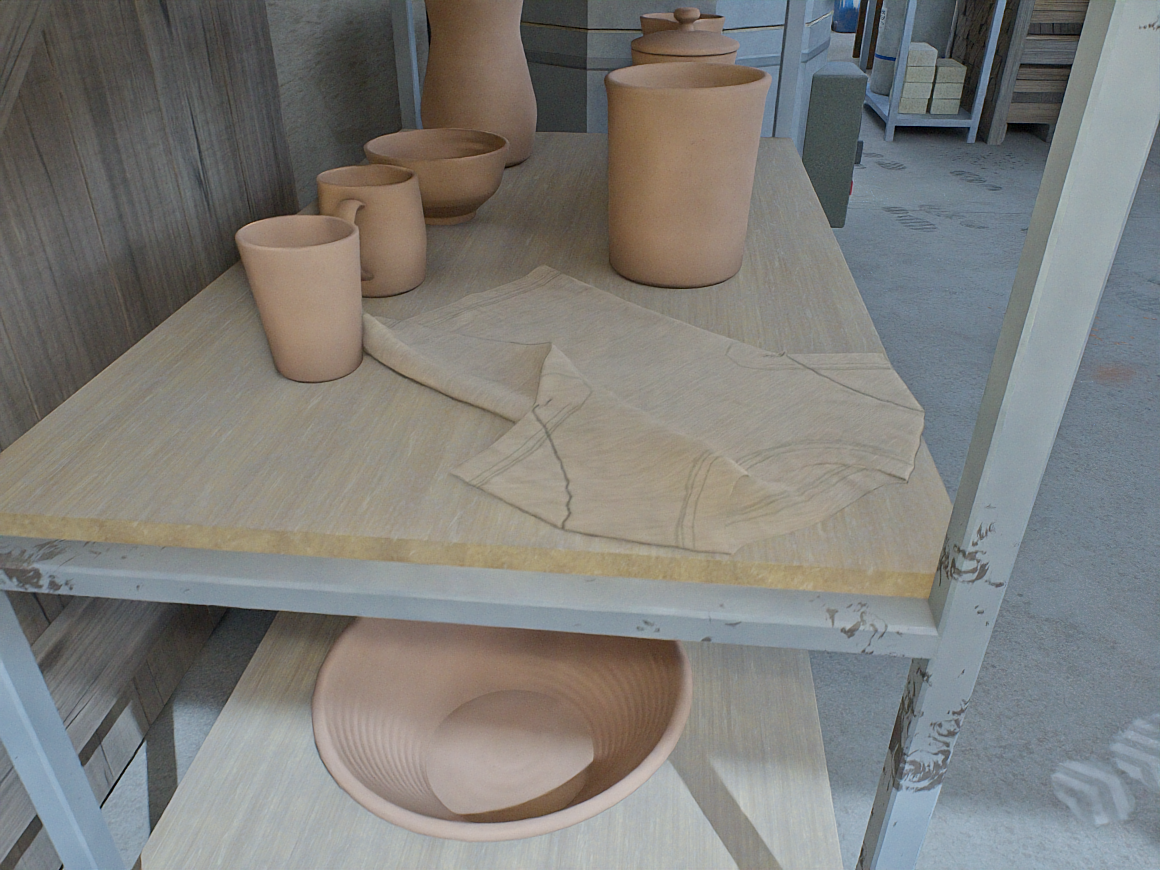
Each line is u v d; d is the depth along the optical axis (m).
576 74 1.466
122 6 0.908
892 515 0.482
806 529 0.472
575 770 0.766
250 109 1.193
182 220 1.041
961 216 2.738
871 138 3.629
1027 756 1.015
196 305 0.732
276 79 1.266
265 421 0.569
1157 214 2.753
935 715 0.455
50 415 0.576
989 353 1.913
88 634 0.876
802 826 0.733
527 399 0.575
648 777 0.641
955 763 1.006
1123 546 1.343
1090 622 1.202
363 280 0.719
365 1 1.742
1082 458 1.554
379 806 0.618
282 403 0.590
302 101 1.473
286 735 0.813
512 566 0.467
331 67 1.588
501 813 0.730
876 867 0.523
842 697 1.090
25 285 0.792
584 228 0.902
